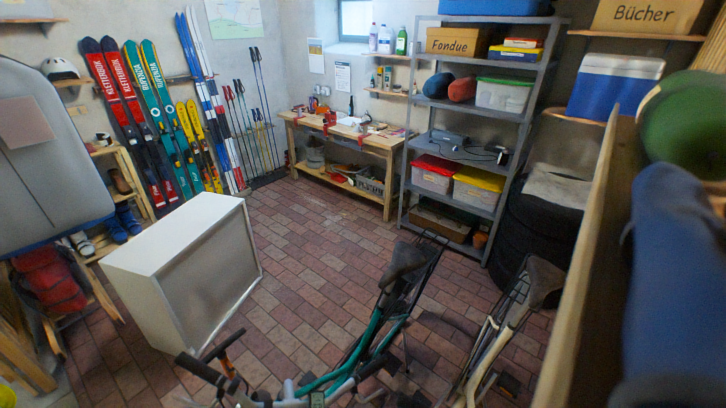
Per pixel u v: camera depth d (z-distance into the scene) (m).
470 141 2.488
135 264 1.495
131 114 2.578
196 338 1.832
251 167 3.644
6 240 1.418
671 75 0.881
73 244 2.646
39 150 1.394
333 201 3.454
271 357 1.869
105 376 1.748
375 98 3.079
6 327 1.600
